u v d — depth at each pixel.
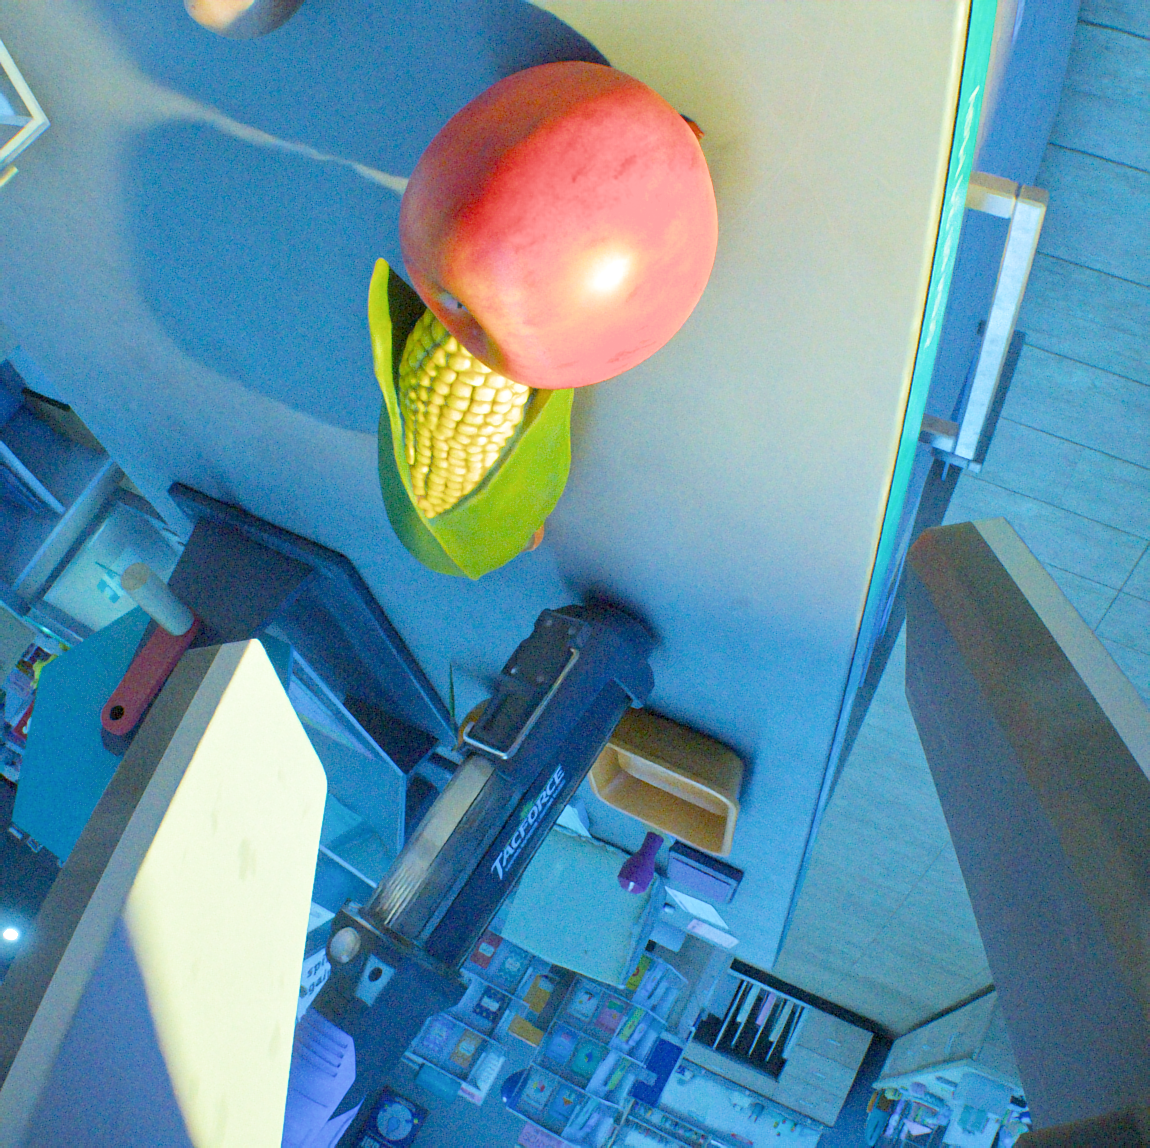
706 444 0.306
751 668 0.429
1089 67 0.943
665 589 0.406
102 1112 0.053
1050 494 1.551
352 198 0.285
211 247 0.349
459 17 0.208
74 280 0.435
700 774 0.513
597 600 0.449
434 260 0.187
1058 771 0.056
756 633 0.399
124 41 0.267
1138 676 1.830
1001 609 0.071
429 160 0.185
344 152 0.268
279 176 0.292
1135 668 1.814
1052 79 0.708
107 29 0.265
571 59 0.205
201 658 0.088
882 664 1.273
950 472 1.402
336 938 0.374
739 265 0.235
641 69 0.199
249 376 0.430
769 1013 7.456
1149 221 1.059
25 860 9.184
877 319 0.227
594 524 0.388
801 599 0.358
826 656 0.385
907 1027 6.545
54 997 0.054
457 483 0.281
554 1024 4.783
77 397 0.584
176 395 0.495
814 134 0.192
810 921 5.026
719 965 5.477
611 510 0.372
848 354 0.242
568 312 0.185
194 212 0.334
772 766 0.521
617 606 0.444
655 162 0.179
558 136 0.173
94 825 0.069
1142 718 0.058
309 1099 0.354
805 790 0.528
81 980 0.055
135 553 2.761
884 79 0.173
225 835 0.077
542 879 0.911
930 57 0.164
